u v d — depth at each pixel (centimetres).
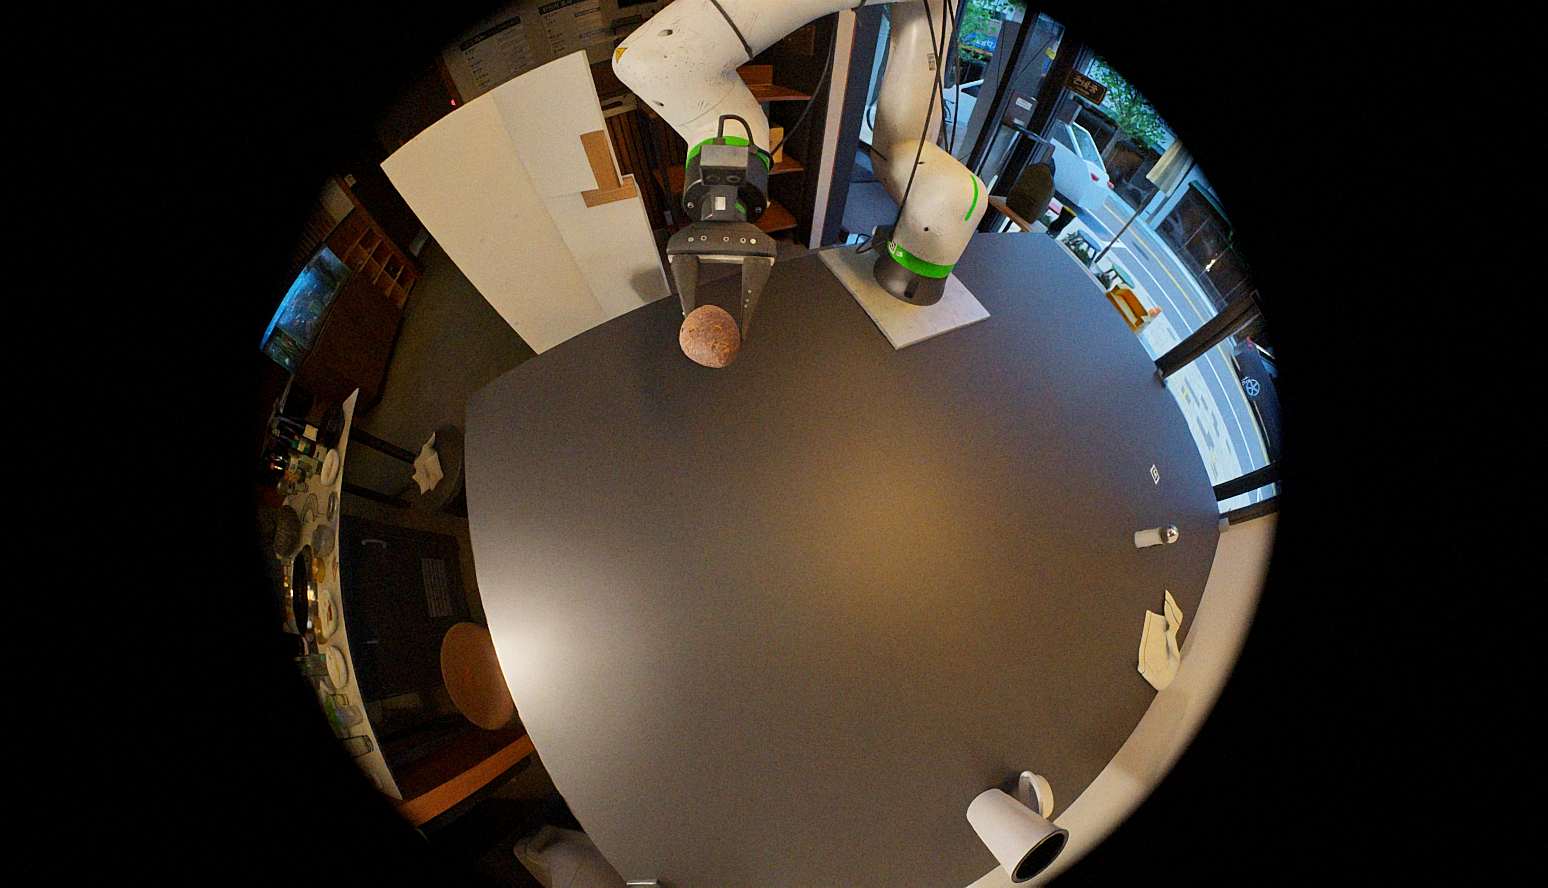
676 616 34.8
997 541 37.9
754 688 31.8
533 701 29.0
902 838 21.8
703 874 19.6
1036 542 37.6
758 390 45.7
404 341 158.1
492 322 156.1
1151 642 27.9
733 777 27.1
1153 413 47.4
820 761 28.0
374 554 57.5
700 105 20.7
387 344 144.4
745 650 33.5
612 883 27.1
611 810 23.5
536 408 44.7
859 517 39.4
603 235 78.1
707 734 29.4
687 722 29.9
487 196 47.8
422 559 80.8
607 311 110.4
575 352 48.6
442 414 132.0
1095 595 33.7
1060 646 31.4
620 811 23.6
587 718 29.0
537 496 39.6
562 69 27.7
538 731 27.3
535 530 37.9
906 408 45.1
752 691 31.7
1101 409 46.7
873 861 20.3
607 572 36.4
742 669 32.7
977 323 52.4
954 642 33.2
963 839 20.1
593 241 79.2
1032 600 34.5
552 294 87.1
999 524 38.8
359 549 51.4
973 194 29.9
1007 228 169.6
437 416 131.6
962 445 43.1
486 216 51.5
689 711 30.5
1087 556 36.2
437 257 204.3
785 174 148.1
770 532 38.7
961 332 51.3
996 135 109.5
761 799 25.8
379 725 57.1
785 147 132.1
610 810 23.5
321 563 32.4
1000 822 16.5
